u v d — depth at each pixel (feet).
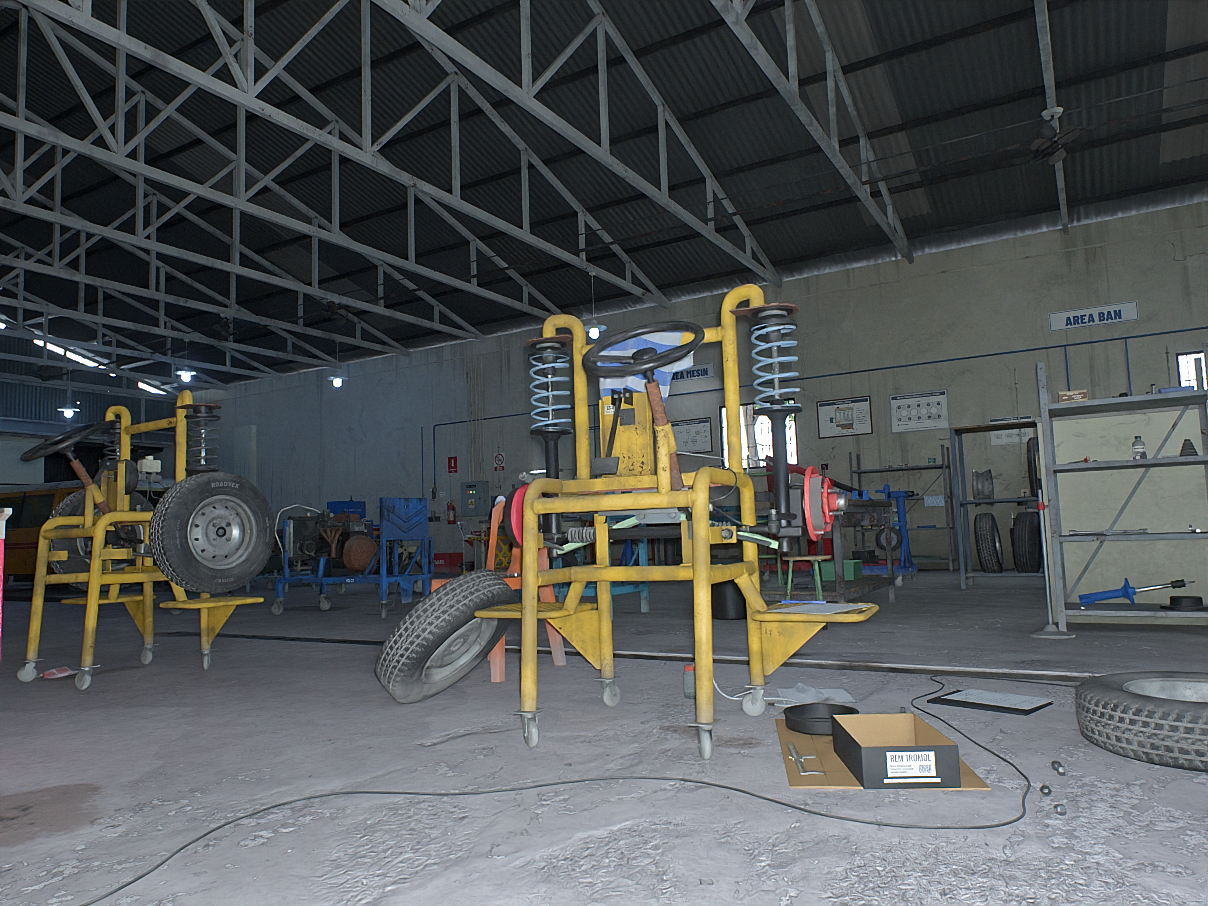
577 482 8.984
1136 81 27.416
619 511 9.272
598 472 8.295
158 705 11.001
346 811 6.401
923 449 36.580
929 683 10.646
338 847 5.651
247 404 60.629
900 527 28.026
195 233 42.599
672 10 26.730
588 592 20.036
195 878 5.208
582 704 10.101
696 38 27.647
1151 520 15.707
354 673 13.097
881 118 30.098
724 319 9.053
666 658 13.829
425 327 49.956
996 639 14.331
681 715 9.310
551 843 5.587
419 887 4.955
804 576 34.126
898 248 35.199
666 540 39.138
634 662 13.209
